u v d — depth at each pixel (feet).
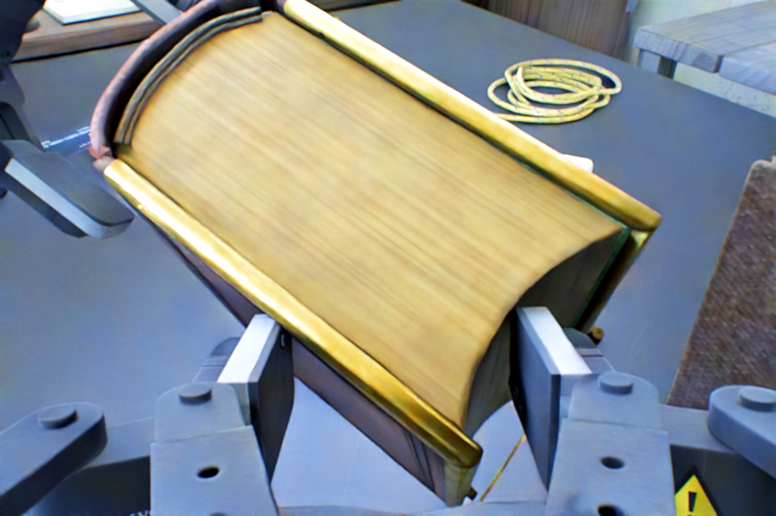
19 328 1.628
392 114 0.510
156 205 0.481
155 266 1.835
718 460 0.309
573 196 0.470
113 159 0.504
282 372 0.445
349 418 0.879
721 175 2.264
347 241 0.472
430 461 0.524
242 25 0.557
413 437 0.478
